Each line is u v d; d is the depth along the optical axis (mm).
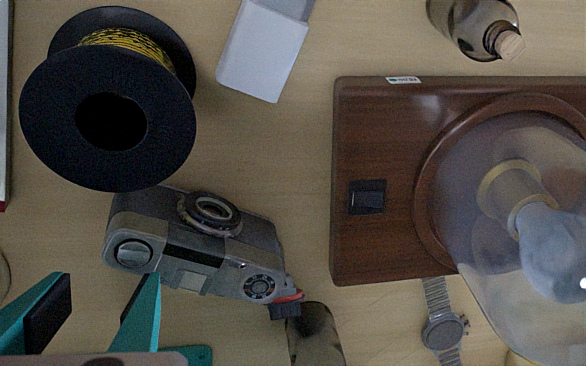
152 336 158
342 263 462
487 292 567
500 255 508
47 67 295
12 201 394
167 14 368
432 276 497
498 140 451
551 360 610
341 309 523
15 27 347
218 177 430
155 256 371
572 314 619
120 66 305
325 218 473
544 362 606
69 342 458
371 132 416
